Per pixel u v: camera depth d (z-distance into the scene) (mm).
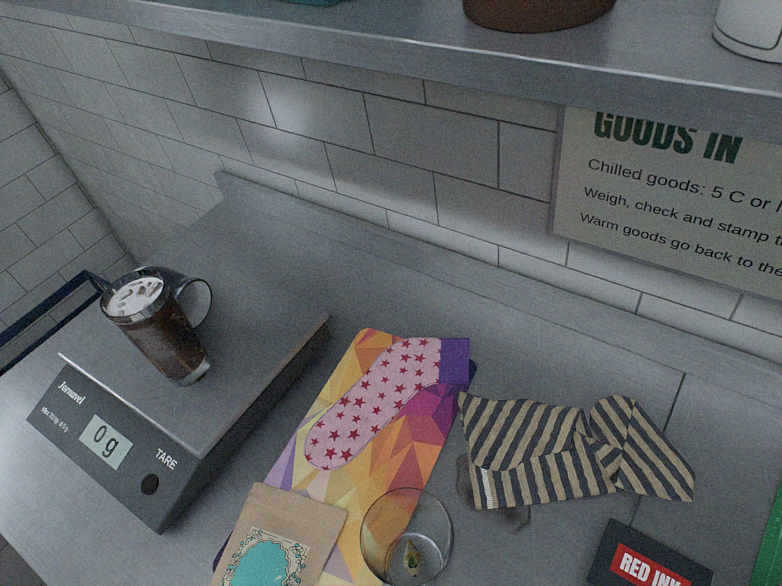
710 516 581
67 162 1565
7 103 1402
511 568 571
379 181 819
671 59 268
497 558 579
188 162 1133
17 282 1569
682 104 262
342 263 928
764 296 576
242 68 820
